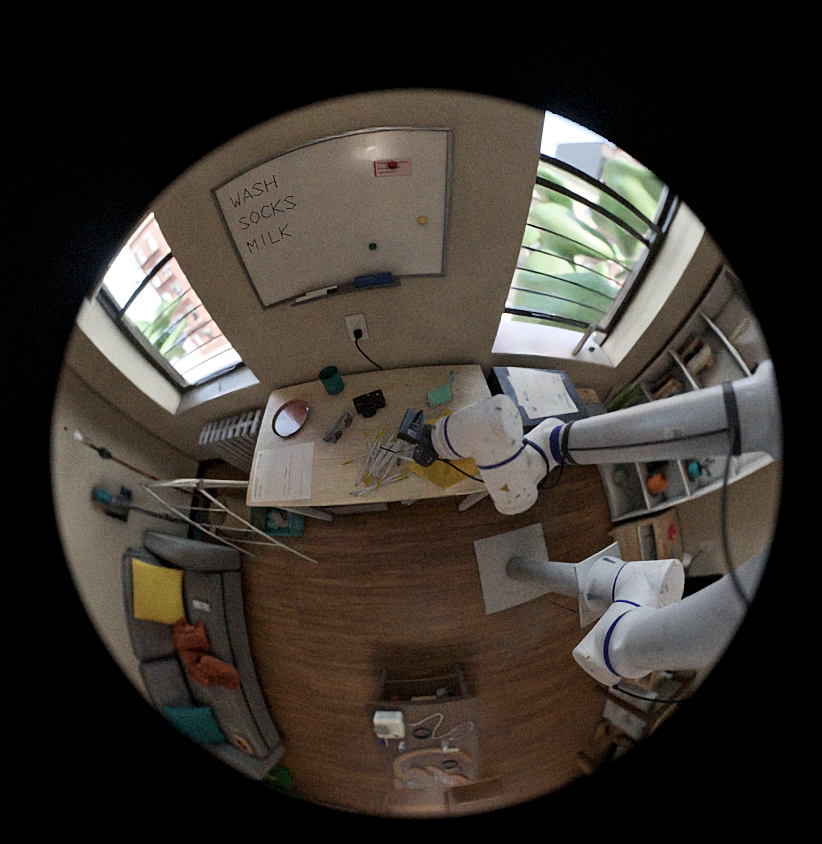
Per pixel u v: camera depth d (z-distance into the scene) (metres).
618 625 0.189
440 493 0.628
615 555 0.470
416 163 0.169
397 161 0.160
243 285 0.377
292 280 0.425
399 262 0.445
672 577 0.190
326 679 0.801
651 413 0.161
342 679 0.814
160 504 0.851
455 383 0.808
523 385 0.755
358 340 0.707
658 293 0.360
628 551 0.894
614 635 0.179
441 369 0.843
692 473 0.527
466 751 0.314
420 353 0.805
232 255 0.272
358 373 0.869
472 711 0.470
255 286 0.396
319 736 0.494
